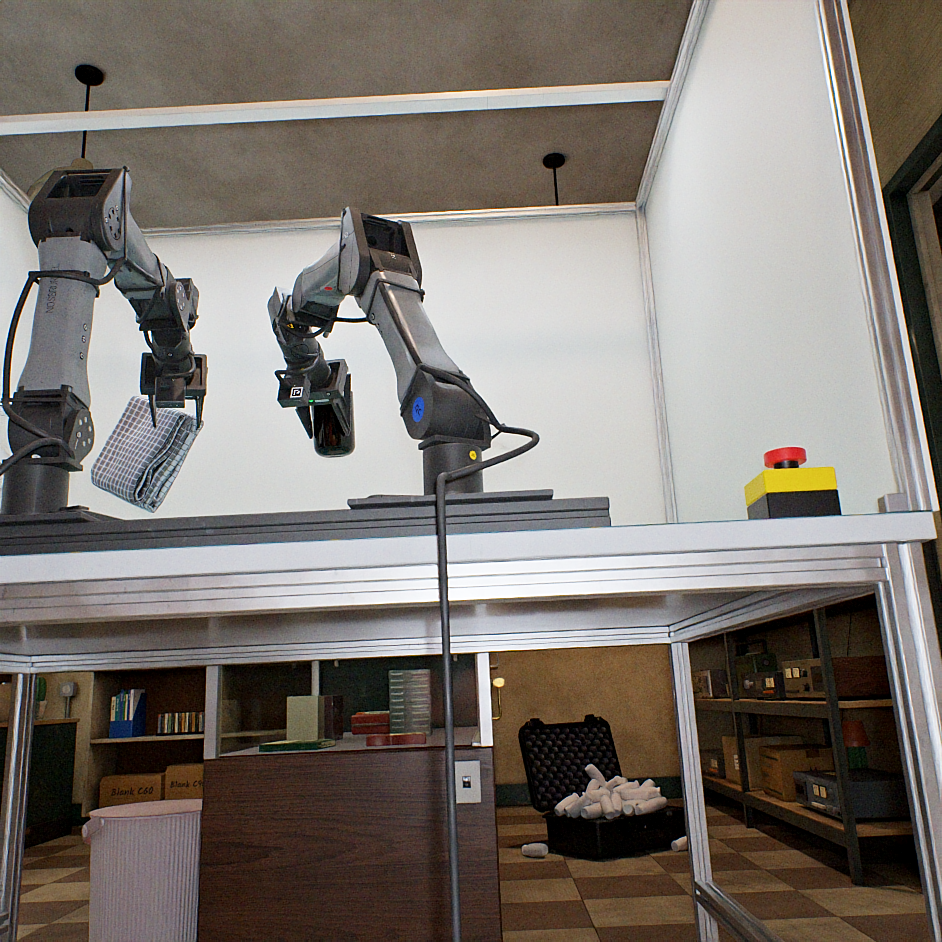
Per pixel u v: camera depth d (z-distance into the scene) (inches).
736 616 49.61
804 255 41.43
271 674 187.67
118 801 170.33
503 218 79.35
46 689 173.21
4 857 65.40
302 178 157.86
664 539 30.63
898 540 30.56
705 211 58.48
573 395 75.27
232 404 75.73
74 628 48.38
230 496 73.67
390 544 30.79
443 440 34.43
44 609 30.87
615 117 145.02
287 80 132.86
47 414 35.61
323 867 68.73
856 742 123.29
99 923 78.22
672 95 63.81
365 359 76.51
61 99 134.70
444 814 69.54
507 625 60.53
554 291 77.75
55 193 41.66
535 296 77.67
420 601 30.66
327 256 46.95
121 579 31.13
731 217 52.72
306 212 168.86
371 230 44.68
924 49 103.66
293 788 70.25
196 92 134.54
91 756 171.87
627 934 82.13
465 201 167.62
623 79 136.05
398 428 74.86
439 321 77.26
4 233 71.38
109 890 78.28
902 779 106.57
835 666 108.92
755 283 48.84
